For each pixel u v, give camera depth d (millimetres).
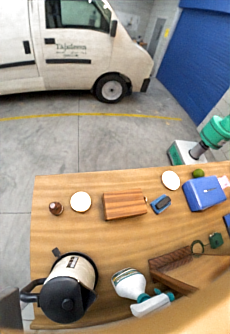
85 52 1550
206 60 2071
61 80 1874
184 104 3000
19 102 2191
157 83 3745
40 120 1981
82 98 2506
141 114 2499
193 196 565
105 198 477
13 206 1210
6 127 1792
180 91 3064
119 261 428
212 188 578
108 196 483
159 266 416
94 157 1745
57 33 1244
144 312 171
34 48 1326
